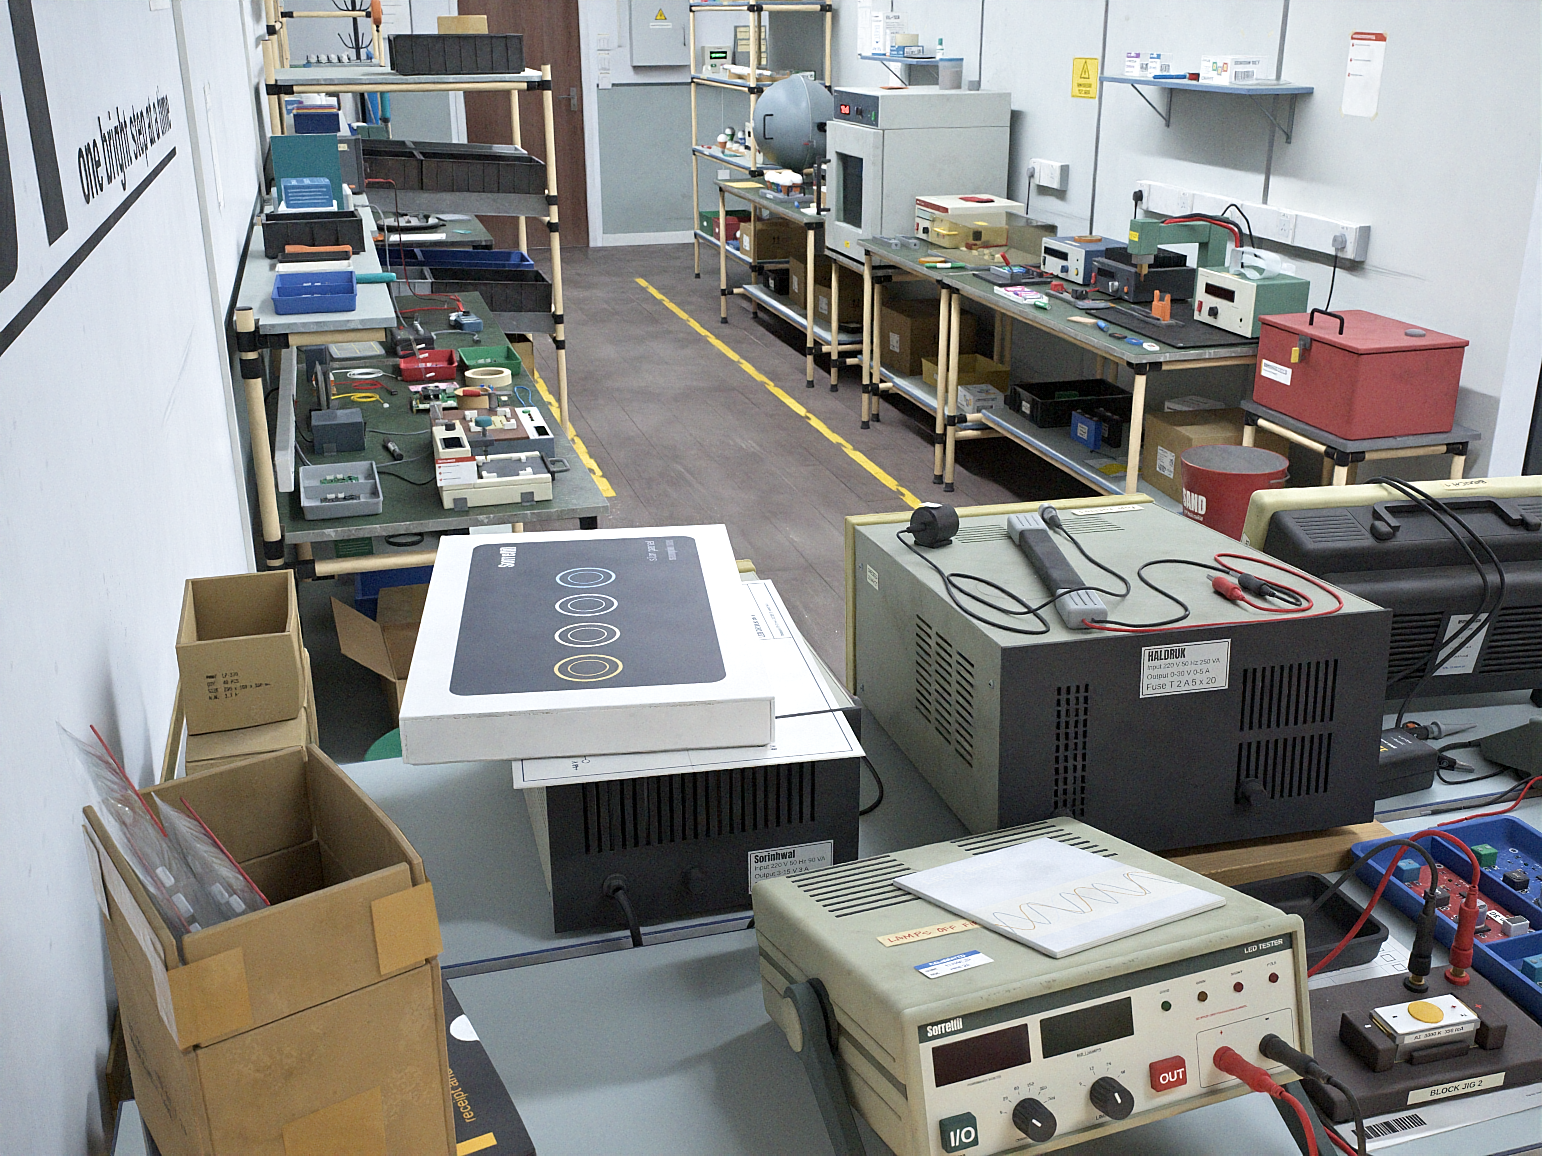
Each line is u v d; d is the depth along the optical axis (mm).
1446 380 3615
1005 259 4831
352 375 3689
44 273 983
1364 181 4046
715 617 1023
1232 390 4747
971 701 1013
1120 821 994
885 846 1086
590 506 2725
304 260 2962
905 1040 666
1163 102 4963
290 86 4607
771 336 7808
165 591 1414
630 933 963
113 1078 911
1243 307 4028
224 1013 552
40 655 851
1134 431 3995
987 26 6185
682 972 931
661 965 938
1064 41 5570
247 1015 558
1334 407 3630
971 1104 680
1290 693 999
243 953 551
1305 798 1023
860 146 5934
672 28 10301
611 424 6167
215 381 2214
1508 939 927
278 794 674
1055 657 951
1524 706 1300
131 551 1230
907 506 5144
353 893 572
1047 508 1252
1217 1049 721
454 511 2698
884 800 1149
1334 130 4144
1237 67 4293
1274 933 722
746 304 8651
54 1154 763
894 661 1181
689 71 10541
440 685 922
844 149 6118
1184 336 4072
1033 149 5900
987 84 6241
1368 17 3965
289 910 557
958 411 5552
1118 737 977
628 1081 837
